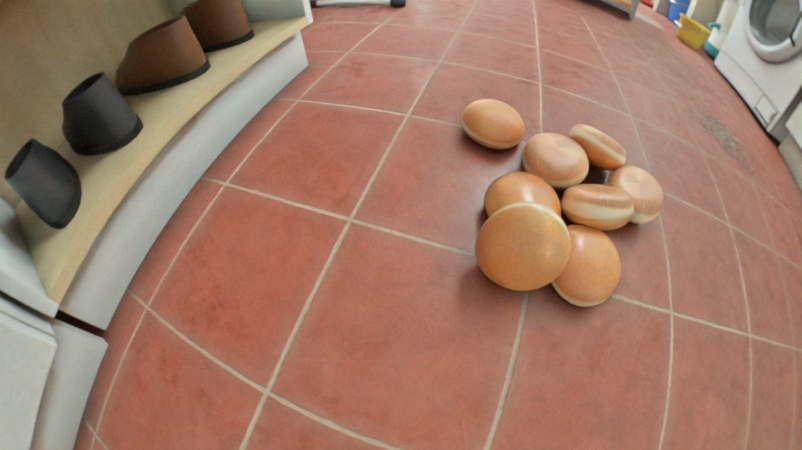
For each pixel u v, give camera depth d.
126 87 0.336
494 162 0.359
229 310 0.272
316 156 0.380
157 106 0.300
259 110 0.456
